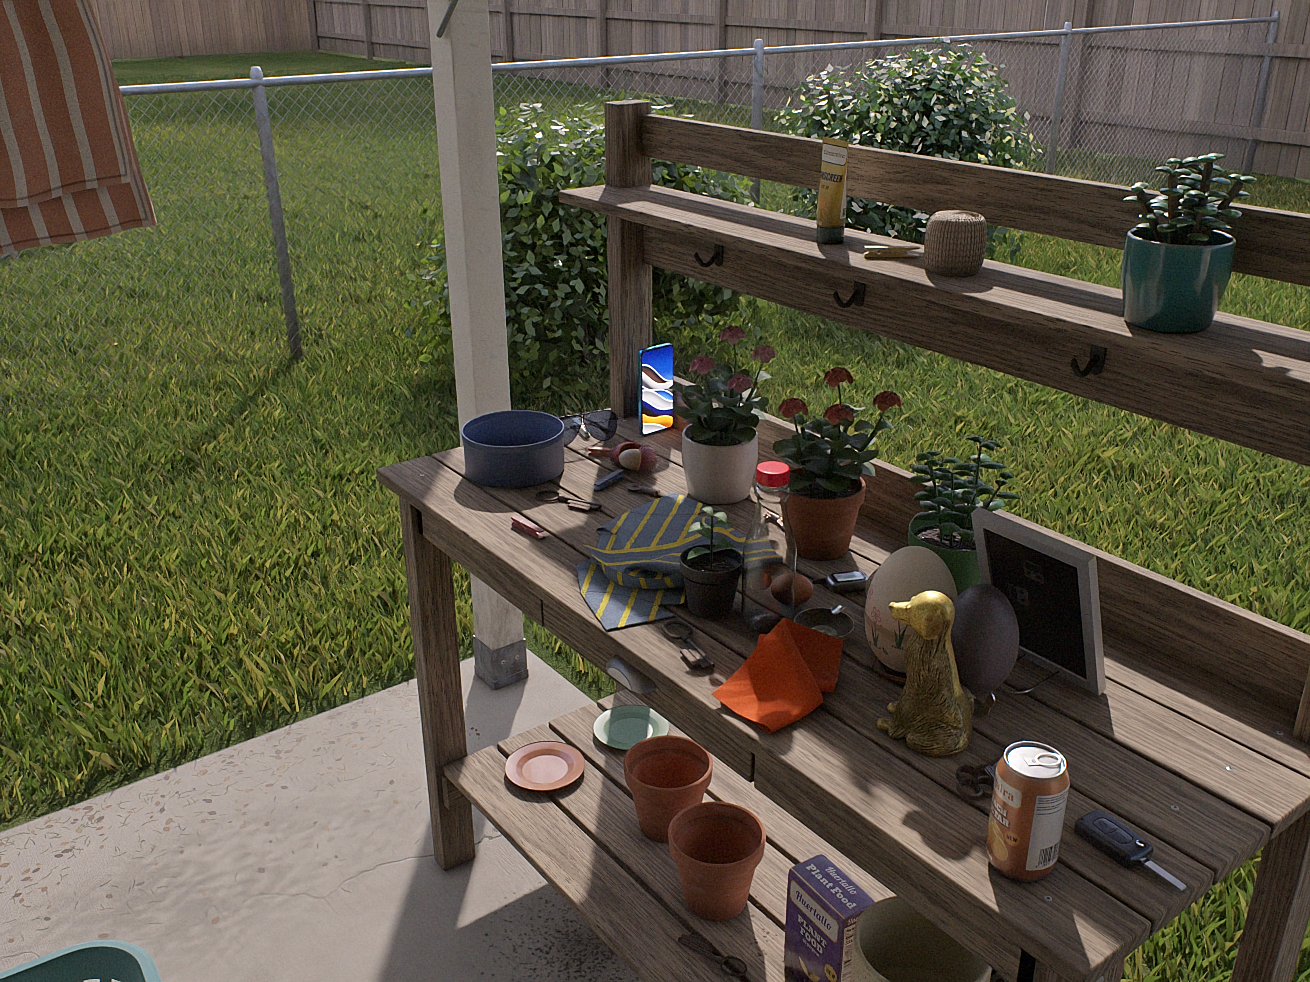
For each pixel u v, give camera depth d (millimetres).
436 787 2271
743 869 1825
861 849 1286
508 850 2407
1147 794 1239
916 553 1387
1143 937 1073
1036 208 1480
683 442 1887
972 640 1310
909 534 1576
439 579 2118
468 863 2373
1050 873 1132
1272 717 1362
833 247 1648
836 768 1281
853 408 1745
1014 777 1082
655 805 2006
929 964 1516
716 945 1843
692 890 1868
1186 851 1160
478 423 2057
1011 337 1558
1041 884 1119
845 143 1609
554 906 2264
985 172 1527
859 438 1721
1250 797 1233
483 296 2566
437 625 2148
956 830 1189
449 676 2201
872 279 1529
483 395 2646
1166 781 1258
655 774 2119
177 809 2528
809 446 1668
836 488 1648
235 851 2408
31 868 2366
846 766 1284
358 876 2341
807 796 1341
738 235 1722
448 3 2312
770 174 1845
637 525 1825
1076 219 1440
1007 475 1513
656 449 2115
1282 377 1139
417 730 2784
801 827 2092
